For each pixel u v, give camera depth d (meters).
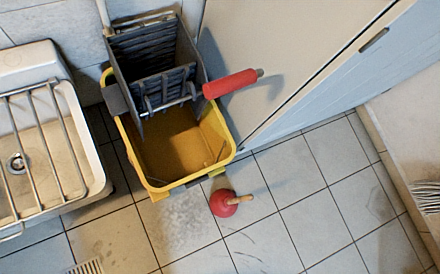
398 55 0.653
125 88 0.760
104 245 1.198
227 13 0.841
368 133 1.577
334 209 1.439
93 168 0.846
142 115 0.847
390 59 0.658
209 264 1.261
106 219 1.224
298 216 1.393
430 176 1.330
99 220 1.217
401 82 1.298
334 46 0.510
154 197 1.165
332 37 0.507
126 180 1.280
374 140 1.555
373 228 1.455
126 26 0.912
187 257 1.250
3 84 0.800
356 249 1.411
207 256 1.268
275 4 0.621
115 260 1.192
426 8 0.404
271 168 1.426
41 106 0.938
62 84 0.887
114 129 1.321
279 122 0.882
